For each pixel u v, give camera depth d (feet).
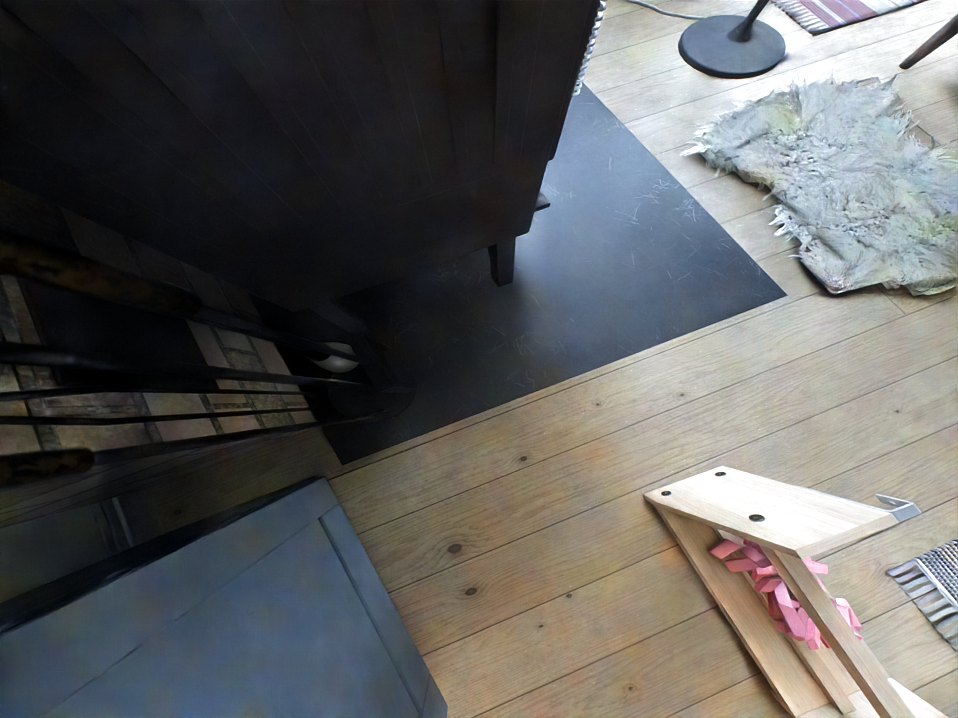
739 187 2.342
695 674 1.681
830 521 1.175
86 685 0.607
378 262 1.400
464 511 1.863
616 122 2.470
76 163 0.626
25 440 0.740
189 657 0.765
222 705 0.765
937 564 1.772
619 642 1.715
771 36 2.579
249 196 0.837
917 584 1.768
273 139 0.719
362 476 1.909
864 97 2.446
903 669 1.681
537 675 1.684
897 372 2.032
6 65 0.474
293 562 1.191
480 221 1.381
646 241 2.241
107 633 0.660
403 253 1.403
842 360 2.051
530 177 1.210
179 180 0.731
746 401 1.996
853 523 1.130
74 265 0.353
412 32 0.619
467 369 2.044
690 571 1.788
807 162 2.324
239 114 0.647
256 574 1.036
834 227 2.146
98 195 0.705
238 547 1.020
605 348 2.070
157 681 0.693
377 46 0.616
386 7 0.563
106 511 1.676
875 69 2.582
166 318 1.342
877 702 1.167
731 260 2.205
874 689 1.157
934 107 2.494
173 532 1.576
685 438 1.948
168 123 0.617
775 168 2.291
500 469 1.914
